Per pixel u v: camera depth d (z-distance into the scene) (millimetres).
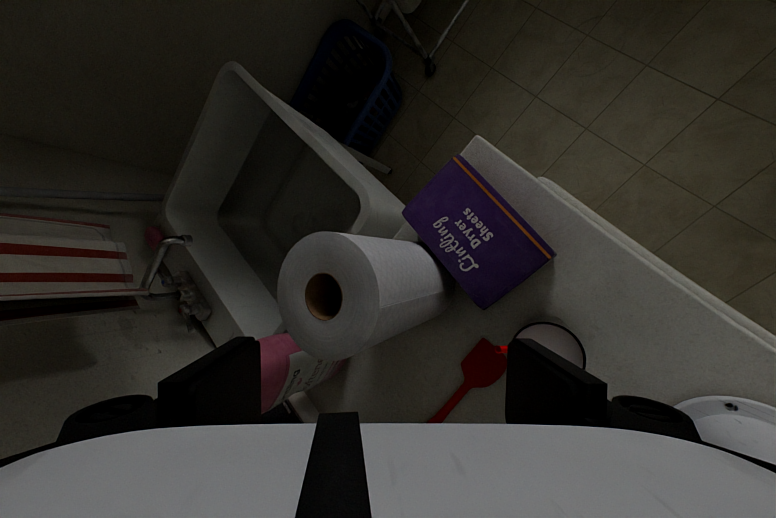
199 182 929
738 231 988
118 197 936
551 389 81
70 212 914
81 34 946
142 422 58
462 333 473
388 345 534
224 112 836
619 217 1116
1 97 940
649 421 61
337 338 295
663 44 1055
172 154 1320
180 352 795
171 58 1103
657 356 368
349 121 1422
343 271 289
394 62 1502
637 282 373
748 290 983
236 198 1048
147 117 1176
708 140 1011
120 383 669
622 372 383
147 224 1057
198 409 72
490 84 1302
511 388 106
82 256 511
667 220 1058
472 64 1333
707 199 1015
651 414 64
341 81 1429
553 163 1205
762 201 965
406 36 1468
